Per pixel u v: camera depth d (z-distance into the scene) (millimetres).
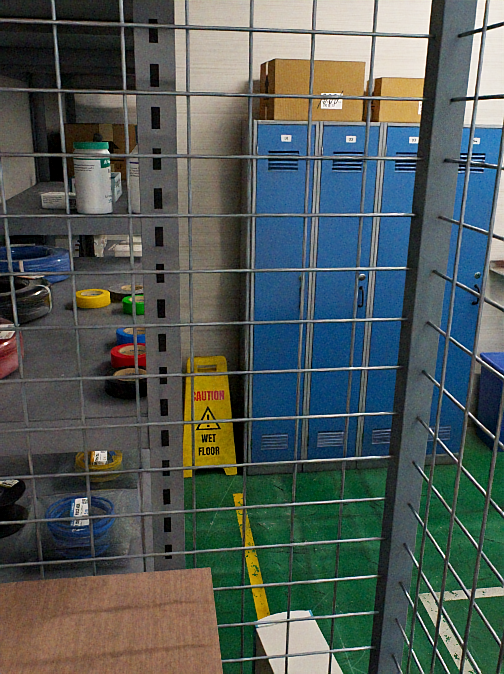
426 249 603
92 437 719
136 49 599
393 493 690
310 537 2947
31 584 652
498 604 2556
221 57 3177
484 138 3030
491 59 3359
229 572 2709
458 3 538
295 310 3172
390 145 2979
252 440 3364
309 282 3136
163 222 652
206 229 3435
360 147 2963
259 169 2932
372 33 547
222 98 3237
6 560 1188
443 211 593
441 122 567
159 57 603
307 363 3271
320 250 3093
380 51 3270
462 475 3491
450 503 3231
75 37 1192
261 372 632
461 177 3074
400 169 3031
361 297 3198
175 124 624
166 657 566
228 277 3535
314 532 2983
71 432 714
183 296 3534
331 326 3225
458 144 576
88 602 629
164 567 784
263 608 2512
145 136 624
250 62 544
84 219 1515
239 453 3679
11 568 1167
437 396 3437
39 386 790
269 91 2974
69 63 1396
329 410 3374
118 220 1526
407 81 2997
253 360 3225
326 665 1717
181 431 729
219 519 3067
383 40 3256
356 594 2596
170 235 657
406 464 675
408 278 631
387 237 3118
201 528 2997
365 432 3446
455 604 2552
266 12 3140
